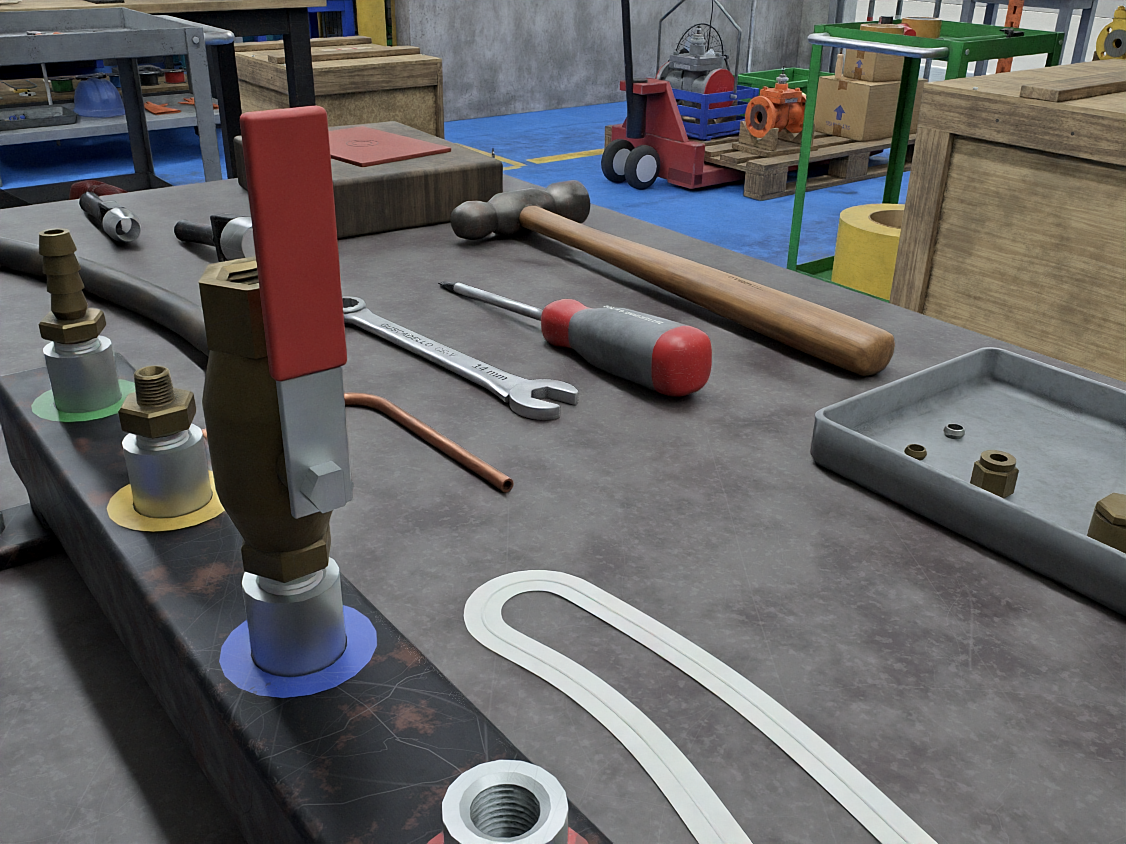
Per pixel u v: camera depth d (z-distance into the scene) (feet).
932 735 0.956
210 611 0.800
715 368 1.711
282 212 0.557
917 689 1.012
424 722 0.695
